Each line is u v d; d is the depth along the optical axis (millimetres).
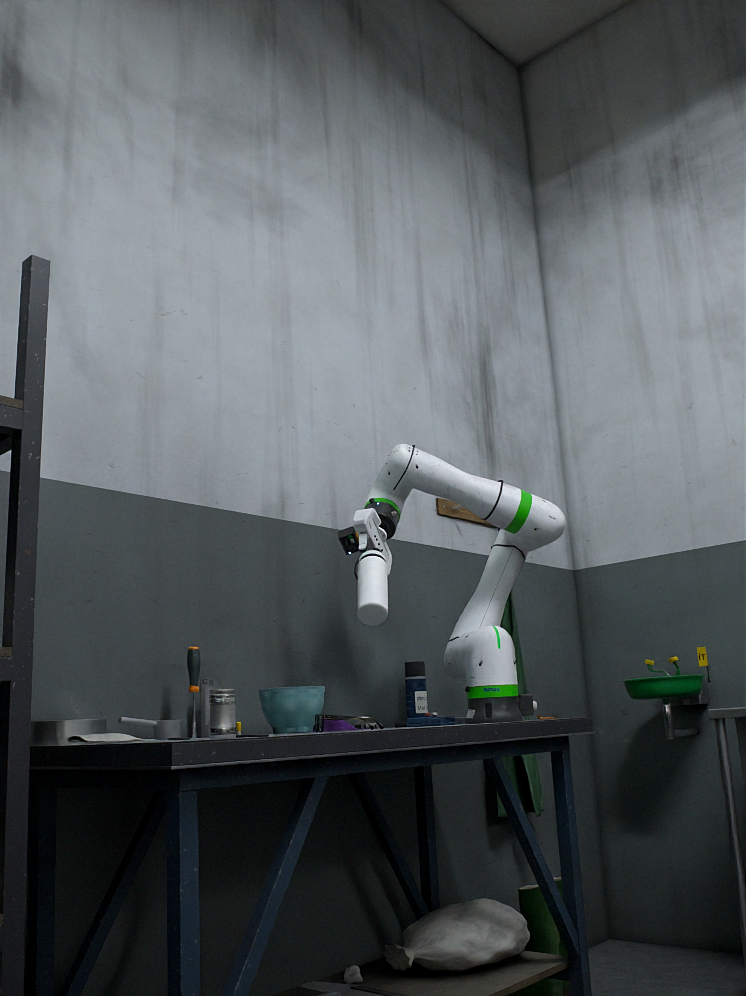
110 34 2545
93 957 1867
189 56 2768
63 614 2085
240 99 2903
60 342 2225
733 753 3304
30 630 1550
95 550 2182
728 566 3422
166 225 2560
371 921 2601
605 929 3507
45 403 2160
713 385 3569
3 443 1681
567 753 2457
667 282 3773
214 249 2682
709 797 3339
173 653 2288
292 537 2681
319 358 2934
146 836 2019
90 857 2010
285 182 2986
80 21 2472
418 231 3520
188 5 2810
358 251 3206
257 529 2585
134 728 2161
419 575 3090
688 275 3711
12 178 2214
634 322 3854
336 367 2988
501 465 3620
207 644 2372
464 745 2132
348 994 2130
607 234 4011
